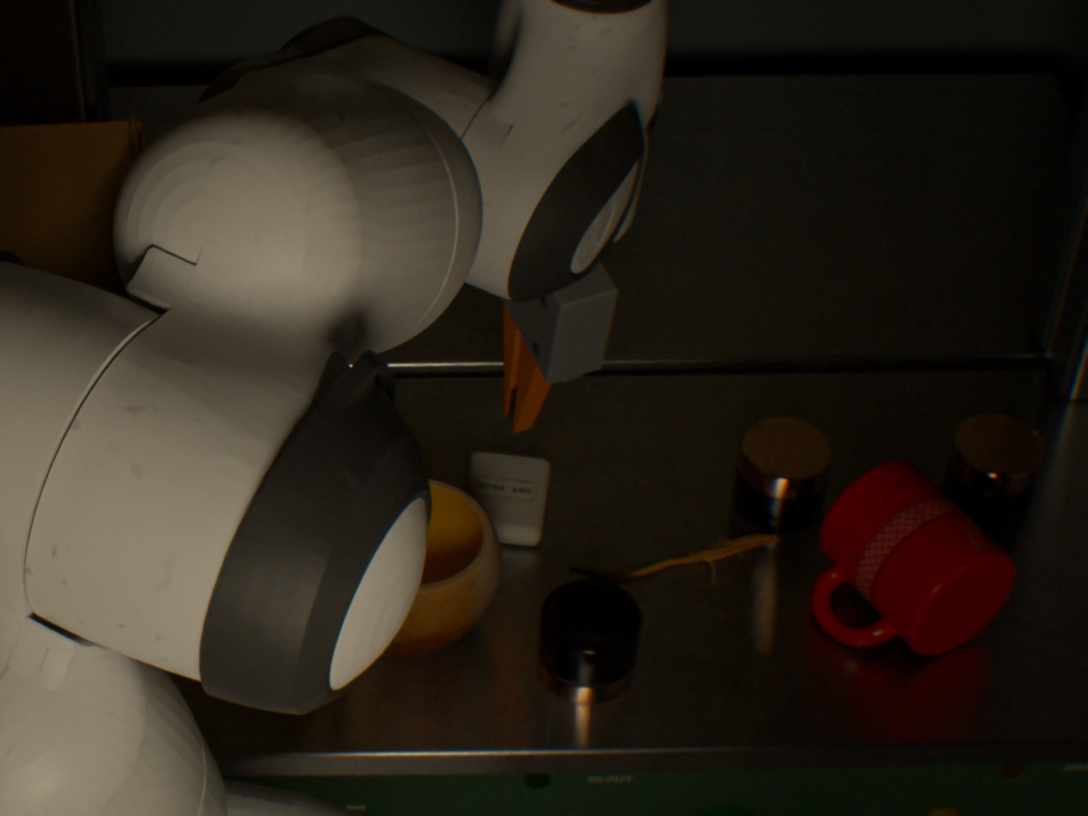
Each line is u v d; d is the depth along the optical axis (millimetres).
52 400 705
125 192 769
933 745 1280
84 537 700
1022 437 1395
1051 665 1315
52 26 1335
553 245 1033
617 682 1314
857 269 1608
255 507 682
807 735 1292
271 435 697
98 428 701
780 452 1402
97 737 738
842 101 1766
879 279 1598
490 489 1443
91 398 705
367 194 755
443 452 1496
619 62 1045
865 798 1339
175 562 690
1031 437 1394
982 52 1880
